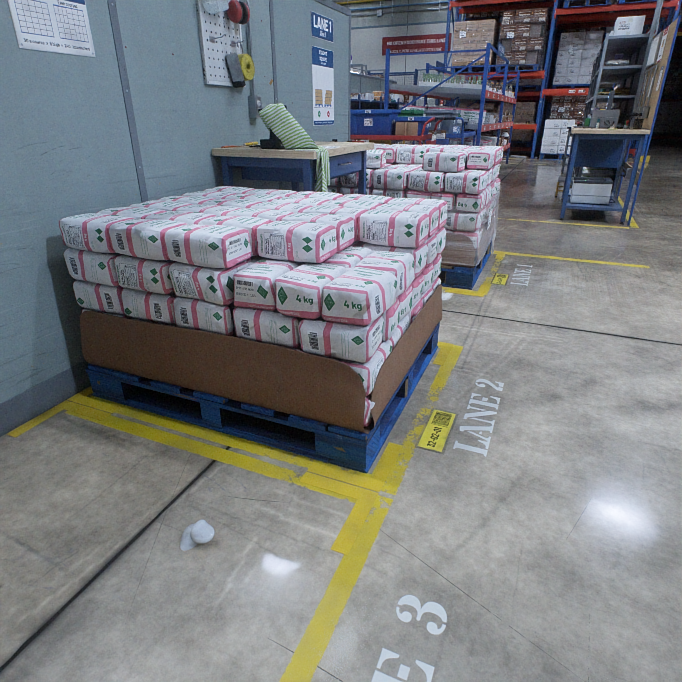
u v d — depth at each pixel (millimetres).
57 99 1733
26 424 1806
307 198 2095
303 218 1702
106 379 1915
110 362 1861
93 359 1900
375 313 1386
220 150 2503
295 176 2534
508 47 11981
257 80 2806
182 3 2193
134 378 1843
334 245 1633
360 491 1482
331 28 3517
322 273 1481
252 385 1600
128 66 1984
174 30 2176
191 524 1344
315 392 1506
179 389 1764
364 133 5991
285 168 2539
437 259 2101
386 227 1743
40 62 1657
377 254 1685
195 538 1278
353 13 15316
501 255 3968
